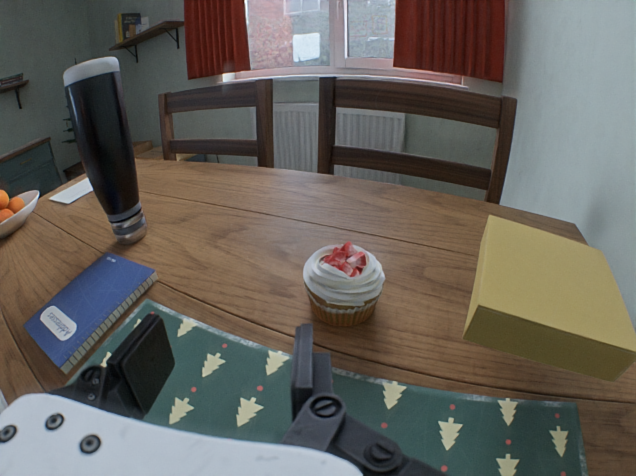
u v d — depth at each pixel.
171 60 1.656
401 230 0.358
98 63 0.215
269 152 0.705
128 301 0.246
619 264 0.250
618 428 0.114
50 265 0.300
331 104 0.585
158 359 0.110
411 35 1.046
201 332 0.228
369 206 0.413
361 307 0.217
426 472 0.058
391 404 0.173
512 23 0.814
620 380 0.145
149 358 0.102
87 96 0.222
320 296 0.219
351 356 0.210
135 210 0.331
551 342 0.122
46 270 0.290
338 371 0.198
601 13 0.249
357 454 0.065
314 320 0.242
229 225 0.377
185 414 0.163
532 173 0.669
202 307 0.253
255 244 0.338
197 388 0.182
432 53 1.077
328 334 0.229
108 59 0.225
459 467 0.128
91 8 1.601
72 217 0.426
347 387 0.187
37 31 1.304
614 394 0.137
